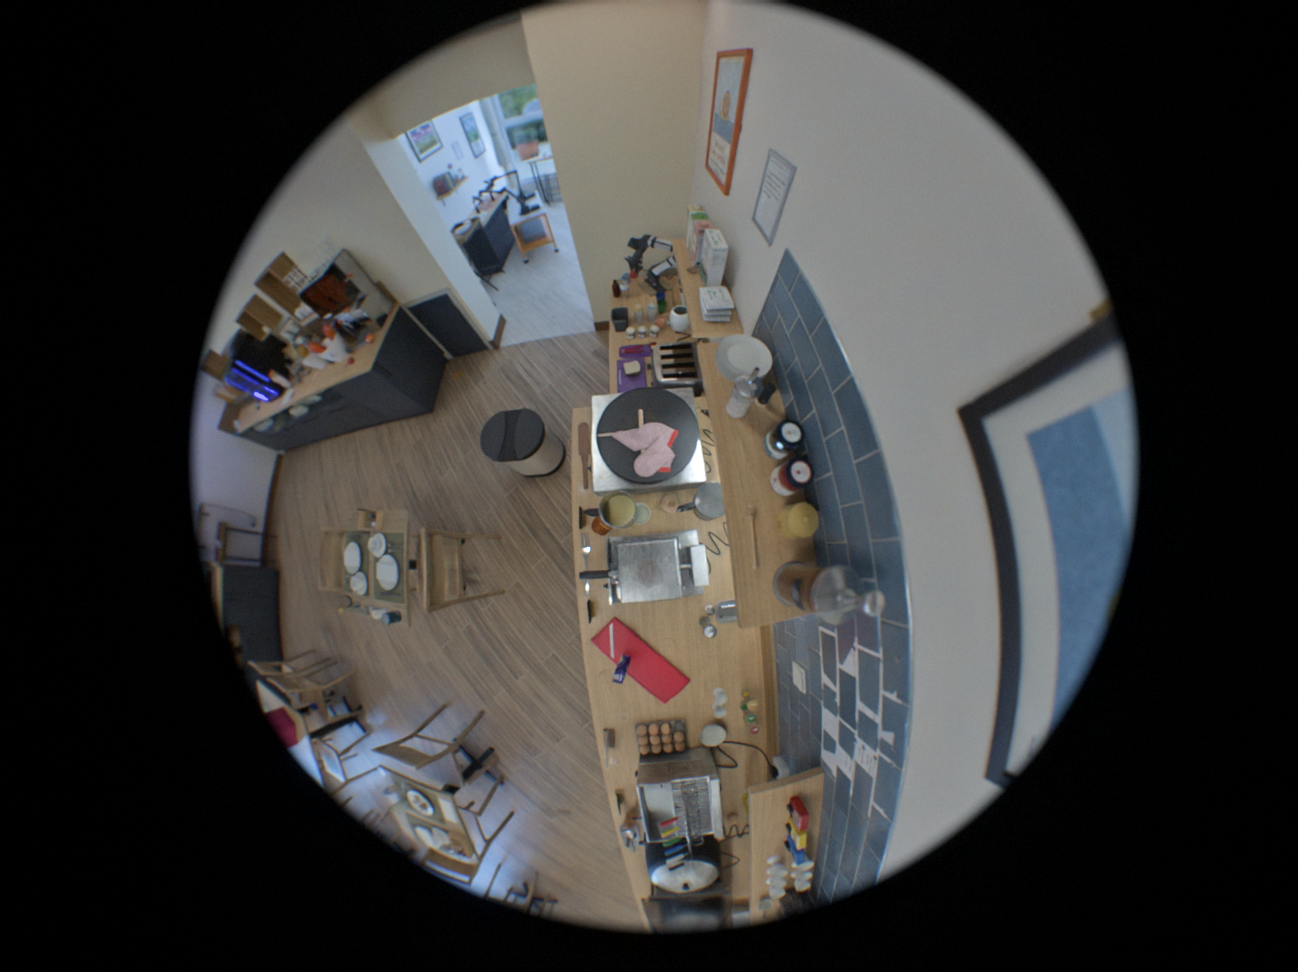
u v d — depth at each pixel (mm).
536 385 2323
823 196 362
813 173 357
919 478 308
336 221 744
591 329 2523
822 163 321
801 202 432
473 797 1121
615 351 1595
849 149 249
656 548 866
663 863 418
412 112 521
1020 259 106
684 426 1049
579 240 1577
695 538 1045
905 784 192
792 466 567
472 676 1551
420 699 1415
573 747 1416
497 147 2172
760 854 314
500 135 2241
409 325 1772
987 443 187
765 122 414
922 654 263
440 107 576
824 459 557
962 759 129
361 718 1212
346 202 683
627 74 603
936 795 131
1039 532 126
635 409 1068
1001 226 109
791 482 557
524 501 2007
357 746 1064
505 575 1828
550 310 2621
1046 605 104
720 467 678
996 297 148
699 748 784
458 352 2381
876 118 170
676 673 894
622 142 968
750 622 563
